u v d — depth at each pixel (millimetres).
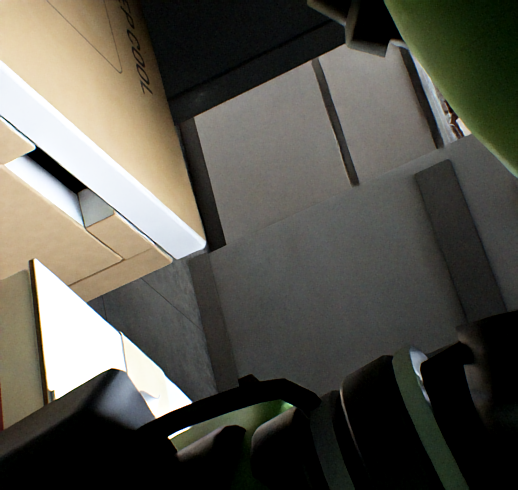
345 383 218
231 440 226
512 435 188
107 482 208
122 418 220
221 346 4524
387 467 198
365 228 4504
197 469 214
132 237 895
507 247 4263
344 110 4974
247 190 4998
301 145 4985
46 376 695
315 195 4866
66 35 841
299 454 208
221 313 4586
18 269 893
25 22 785
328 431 210
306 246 4568
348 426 207
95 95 844
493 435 190
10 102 752
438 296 4288
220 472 211
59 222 860
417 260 4373
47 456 208
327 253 4523
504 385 195
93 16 907
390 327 4310
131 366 797
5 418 693
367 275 4425
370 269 4430
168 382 844
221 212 5003
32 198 831
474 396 195
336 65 5077
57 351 717
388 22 212
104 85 868
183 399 856
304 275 4523
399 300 4338
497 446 190
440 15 182
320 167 4909
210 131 5188
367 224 4507
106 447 209
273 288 4550
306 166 4936
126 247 903
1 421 692
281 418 221
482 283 4224
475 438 199
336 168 4879
